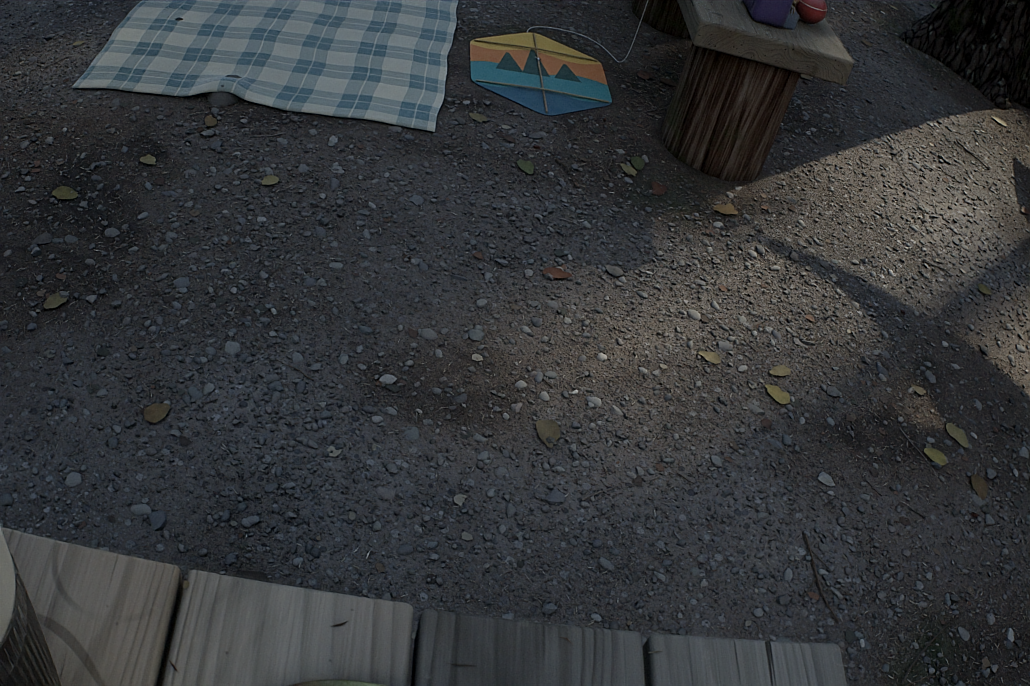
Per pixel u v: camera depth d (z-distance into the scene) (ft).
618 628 4.581
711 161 7.848
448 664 1.531
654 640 1.647
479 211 6.857
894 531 5.429
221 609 1.507
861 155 9.039
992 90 11.587
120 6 8.265
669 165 7.944
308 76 7.759
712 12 6.928
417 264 6.274
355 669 1.487
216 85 7.244
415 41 8.615
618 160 7.806
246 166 6.693
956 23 11.820
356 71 7.973
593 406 5.657
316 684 1.416
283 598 1.551
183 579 4.249
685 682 1.592
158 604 1.482
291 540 4.553
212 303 5.591
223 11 8.419
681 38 10.098
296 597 1.559
